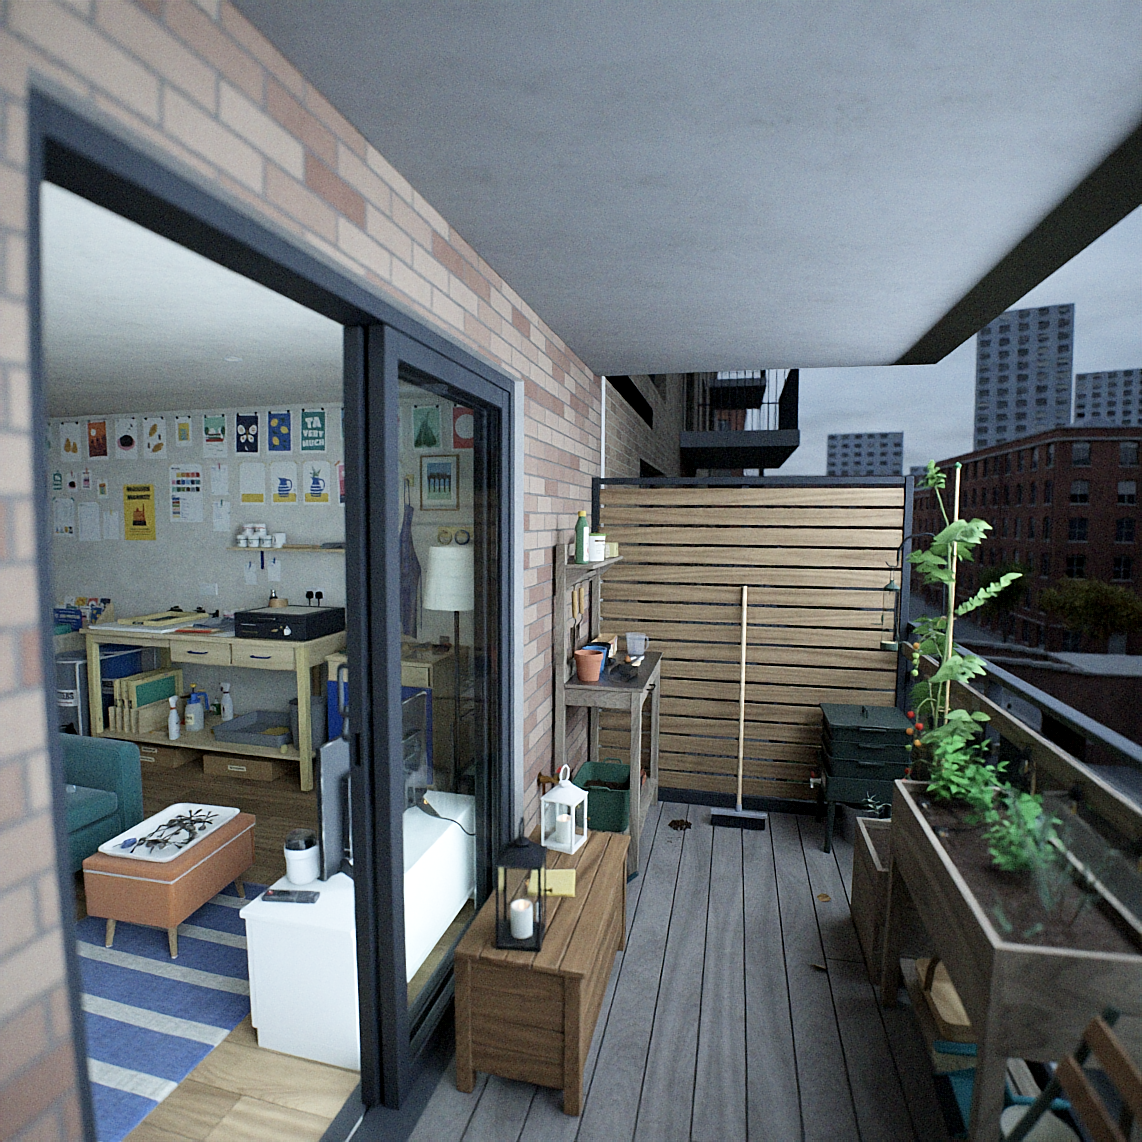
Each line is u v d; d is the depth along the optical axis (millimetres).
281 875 3034
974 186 1608
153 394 4205
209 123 1009
